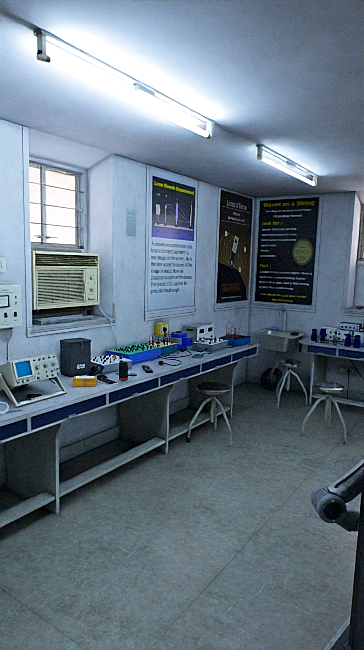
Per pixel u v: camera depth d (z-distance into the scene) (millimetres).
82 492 3036
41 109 2572
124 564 2326
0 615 1971
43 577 2214
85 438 3630
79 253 3498
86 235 3841
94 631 1900
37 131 3007
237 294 5574
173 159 3720
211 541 2539
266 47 1767
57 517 2733
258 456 3687
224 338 4641
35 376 2643
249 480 3272
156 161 3811
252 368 5968
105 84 1969
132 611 2015
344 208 5097
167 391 3610
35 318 3341
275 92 2223
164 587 2169
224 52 1819
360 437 4164
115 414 3934
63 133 3047
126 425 3909
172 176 4248
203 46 1773
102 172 3671
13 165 2878
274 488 3164
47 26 1655
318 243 5297
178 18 1576
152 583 2194
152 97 2238
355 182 4496
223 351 4311
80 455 3612
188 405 4870
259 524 2719
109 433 3840
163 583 2196
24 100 2433
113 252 3697
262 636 1898
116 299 3794
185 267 4581
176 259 4438
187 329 4584
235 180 4568
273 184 4733
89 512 2797
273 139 3050
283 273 5585
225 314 5383
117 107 2503
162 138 3101
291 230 5472
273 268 5654
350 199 5050
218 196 4964
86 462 3490
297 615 2018
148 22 1607
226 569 2309
